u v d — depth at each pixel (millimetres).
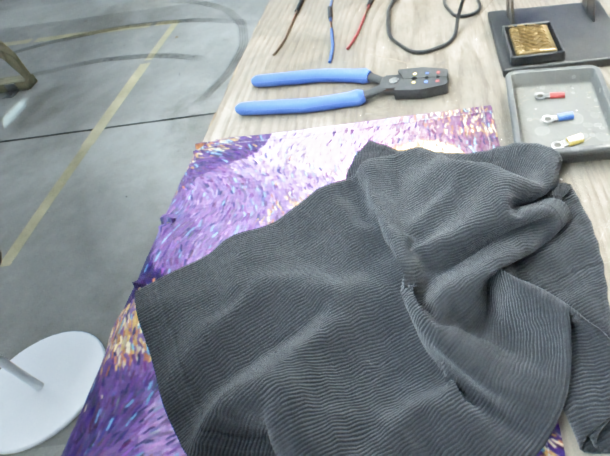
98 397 289
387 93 529
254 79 540
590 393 285
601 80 511
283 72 546
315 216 392
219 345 308
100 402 286
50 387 1119
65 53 2387
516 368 294
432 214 365
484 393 284
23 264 1408
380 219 360
